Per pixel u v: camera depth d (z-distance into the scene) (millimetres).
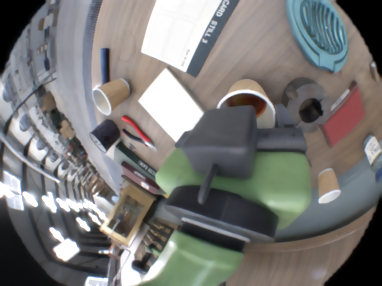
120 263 967
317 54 66
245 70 135
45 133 4529
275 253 169
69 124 4291
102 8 103
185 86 183
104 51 169
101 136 308
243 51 119
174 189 63
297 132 58
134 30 139
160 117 242
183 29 122
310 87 83
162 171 79
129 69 198
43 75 2084
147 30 134
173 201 52
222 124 57
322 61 62
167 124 248
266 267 150
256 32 95
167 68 167
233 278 183
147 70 188
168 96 200
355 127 72
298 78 104
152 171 451
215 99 182
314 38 51
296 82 101
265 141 66
